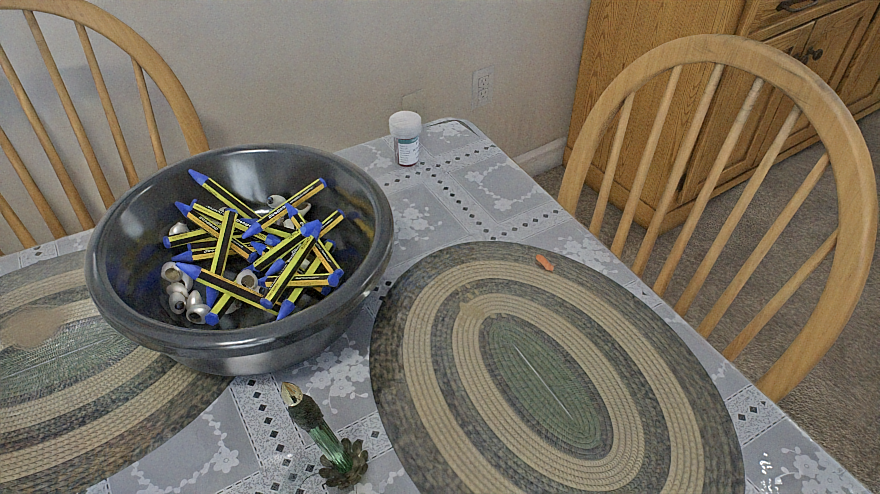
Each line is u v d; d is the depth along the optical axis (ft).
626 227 3.136
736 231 6.150
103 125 3.943
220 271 2.092
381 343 2.114
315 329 1.786
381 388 1.988
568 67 6.105
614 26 5.503
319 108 4.769
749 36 4.742
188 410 1.935
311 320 1.769
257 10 4.054
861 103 6.884
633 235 6.115
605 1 5.478
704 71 4.906
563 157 6.813
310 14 4.275
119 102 3.914
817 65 5.710
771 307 2.518
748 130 5.716
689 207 6.082
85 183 4.101
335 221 2.228
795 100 2.234
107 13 2.991
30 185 3.235
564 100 6.375
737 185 6.660
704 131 5.291
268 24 4.151
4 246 4.052
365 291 1.884
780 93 5.618
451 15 4.944
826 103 2.148
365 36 4.619
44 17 3.424
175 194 2.254
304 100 4.653
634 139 5.837
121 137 3.311
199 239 2.224
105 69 3.754
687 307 2.947
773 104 5.672
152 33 3.781
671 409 1.931
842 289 2.236
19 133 3.701
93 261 1.908
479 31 5.202
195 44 3.962
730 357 2.748
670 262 2.950
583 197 6.530
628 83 2.850
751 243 6.029
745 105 2.423
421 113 5.362
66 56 3.597
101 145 4.011
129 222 2.101
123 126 4.017
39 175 3.908
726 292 2.706
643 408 1.933
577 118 6.403
